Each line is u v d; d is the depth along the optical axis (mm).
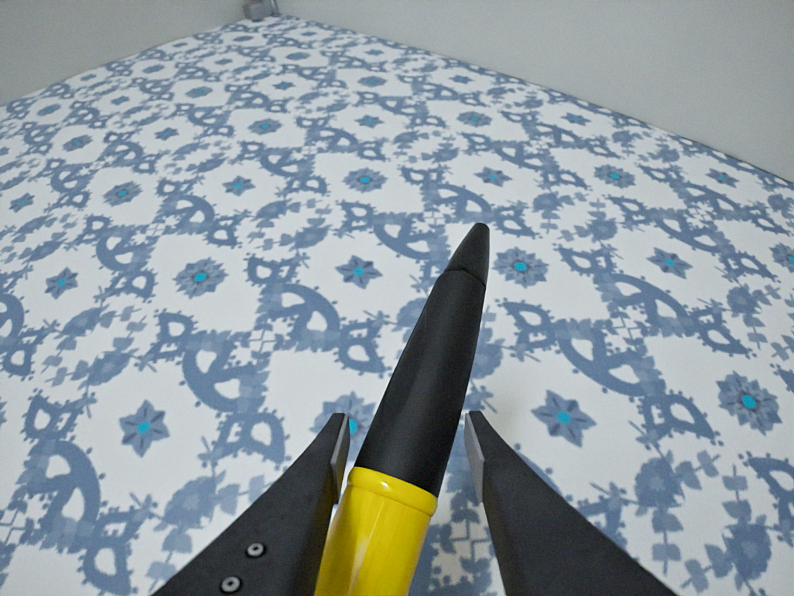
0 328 263
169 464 204
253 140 425
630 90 437
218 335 259
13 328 263
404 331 259
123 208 352
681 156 397
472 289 133
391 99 483
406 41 613
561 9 437
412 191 357
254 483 198
